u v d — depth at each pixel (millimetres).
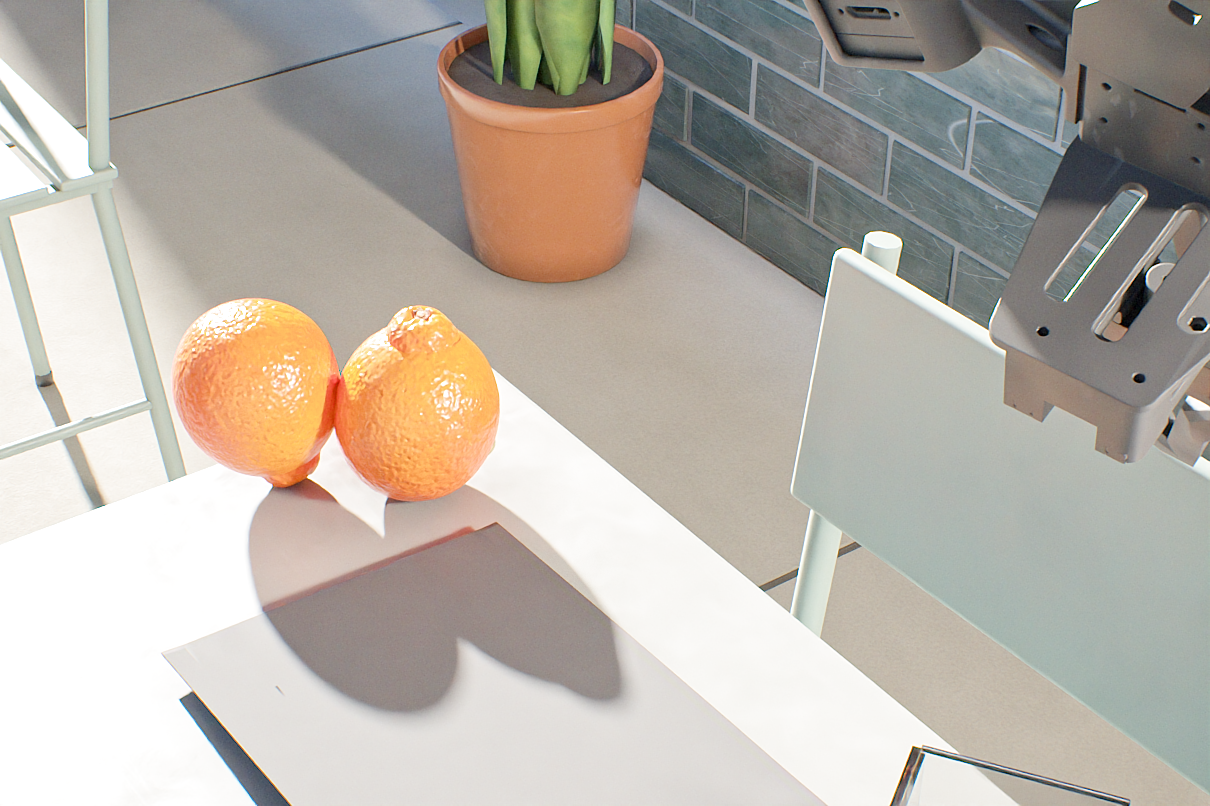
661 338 2533
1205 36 451
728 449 2351
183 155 2885
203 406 989
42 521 2222
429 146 2920
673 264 2674
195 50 3155
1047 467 1012
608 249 2630
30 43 3163
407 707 895
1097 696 1022
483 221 2607
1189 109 484
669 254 2694
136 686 925
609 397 2430
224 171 2851
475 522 1024
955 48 519
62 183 1879
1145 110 501
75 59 3122
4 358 2471
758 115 2602
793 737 906
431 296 2601
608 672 914
